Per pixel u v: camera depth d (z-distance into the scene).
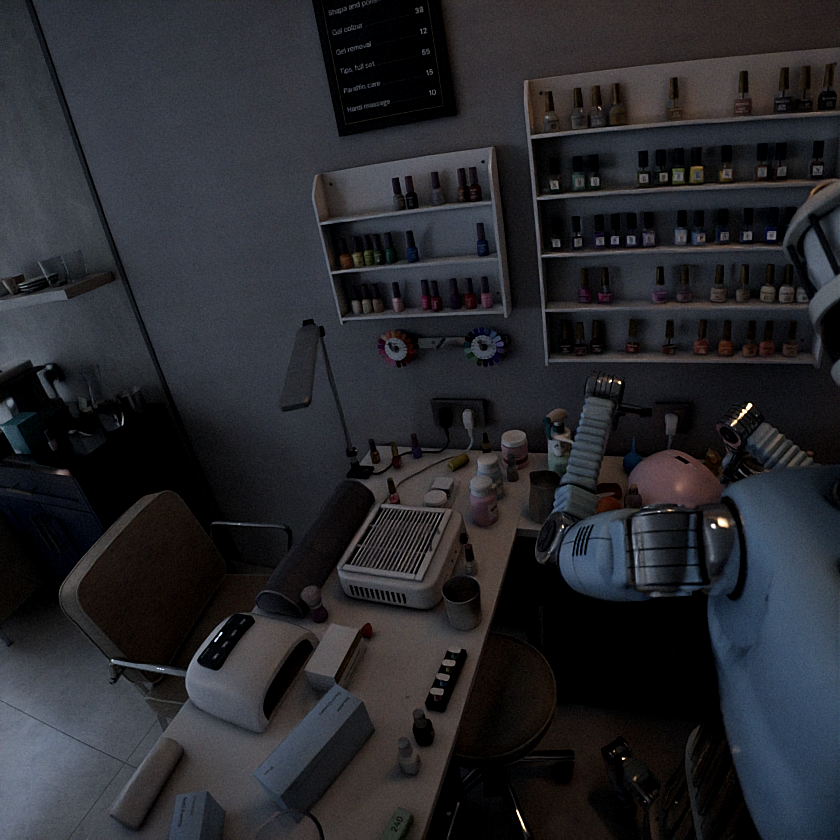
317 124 1.241
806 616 0.406
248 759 0.819
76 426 1.870
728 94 0.930
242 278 1.544
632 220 1.083
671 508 0.578
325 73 1.170
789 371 1.168
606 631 1.347
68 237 1.689
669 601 1.219
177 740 0.862
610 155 1.065
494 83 1.074
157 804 0.760
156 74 1.294
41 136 1.512
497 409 1.490
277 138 1.290
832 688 0.358
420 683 0.912
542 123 1.076
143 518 1.395
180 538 1.484
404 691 0.902
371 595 1.081
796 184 0.922
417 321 1.433
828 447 1.221
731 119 0.907
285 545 2.133
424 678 0.920
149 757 0.790
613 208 1.118
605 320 1.252
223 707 0.866
